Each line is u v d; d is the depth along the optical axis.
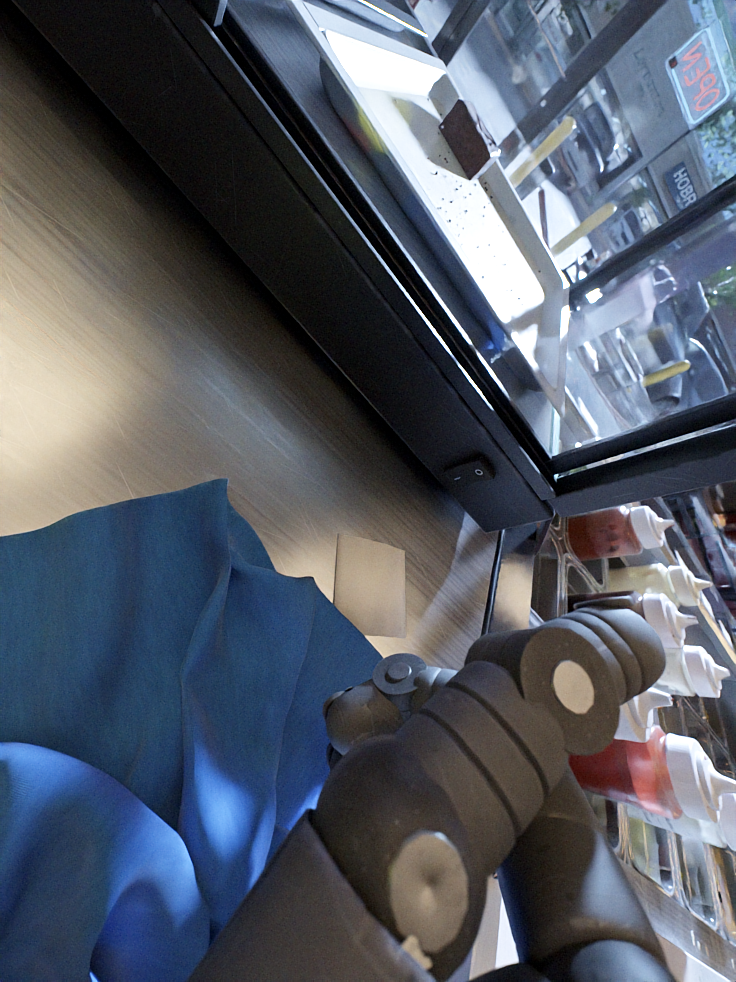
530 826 0.067
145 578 0.141
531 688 0.067
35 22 0.170
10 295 0.143
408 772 0.058
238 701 0.142
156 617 0.140
